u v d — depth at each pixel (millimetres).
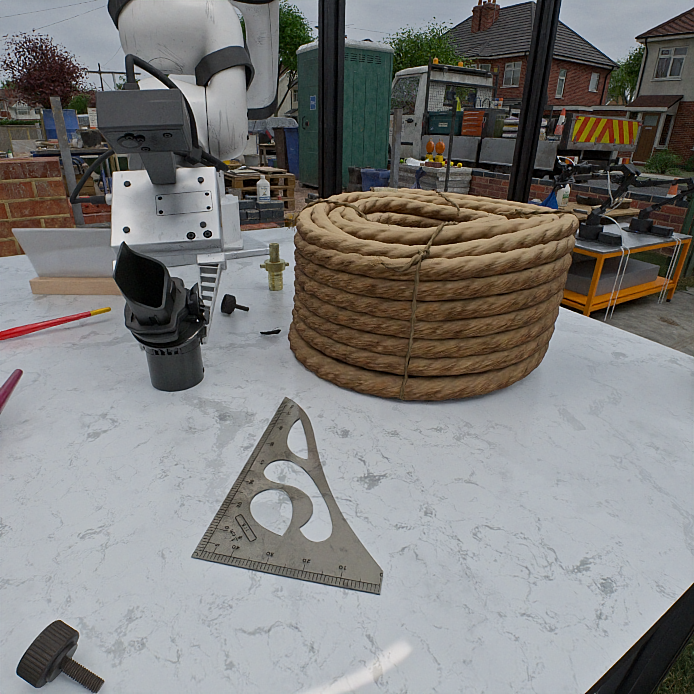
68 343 465
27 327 470
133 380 401
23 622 201
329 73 882
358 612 213
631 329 2572
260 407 368
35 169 1753
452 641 201
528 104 525
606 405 381
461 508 274
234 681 183
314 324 411
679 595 221
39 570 226
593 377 425
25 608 207
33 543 241
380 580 227
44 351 447
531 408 375
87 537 246
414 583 227
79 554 236
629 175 2326
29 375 404
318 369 409
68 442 320
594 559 241
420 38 17305
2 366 418
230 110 459
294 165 9242
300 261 415
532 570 235
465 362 364
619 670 560
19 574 223
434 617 211
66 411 355
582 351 476
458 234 351
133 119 345
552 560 240
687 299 3089
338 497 280
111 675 183
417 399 375
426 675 187
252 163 6369
